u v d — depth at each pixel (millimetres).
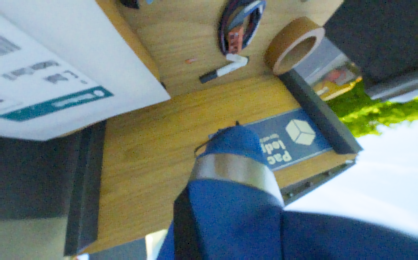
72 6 51
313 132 218
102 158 212
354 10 671
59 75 72
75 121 129
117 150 219
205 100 261
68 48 62
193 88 262
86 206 161
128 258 445
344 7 711
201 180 56
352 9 679
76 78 79
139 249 457
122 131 236
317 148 204
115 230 166
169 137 226
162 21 126
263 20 158
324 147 205
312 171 189
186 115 246
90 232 155
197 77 232
